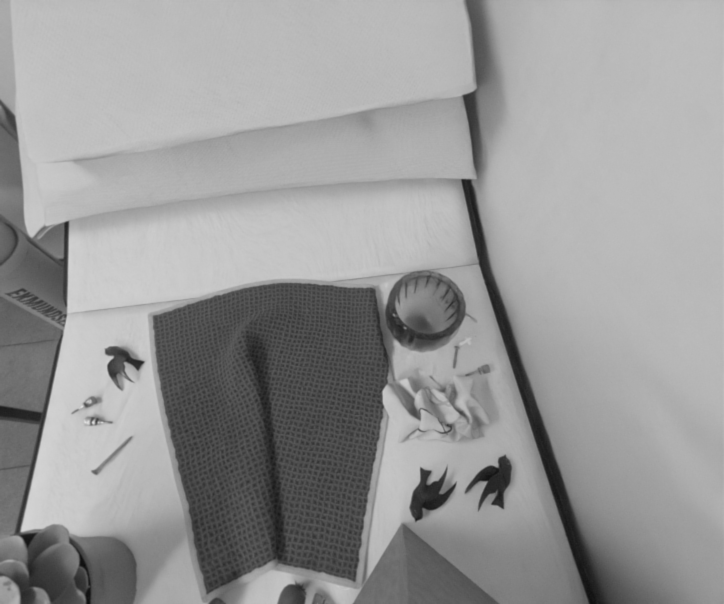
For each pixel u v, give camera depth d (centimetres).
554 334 41.6
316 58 41.3
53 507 41.0
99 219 53.6
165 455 43.0
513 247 48.3
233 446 42.1
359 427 43.8
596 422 36.4
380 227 53.9
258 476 40.4
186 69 41.0
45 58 41.9
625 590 35.6
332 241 53.4
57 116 40.9
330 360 47.3
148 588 37.8
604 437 35.5
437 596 24.5
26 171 50.0
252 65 41.1
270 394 45.6
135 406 45.5
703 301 24.6
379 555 38.6
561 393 41.6
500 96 46.8
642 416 30.7
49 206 47.5
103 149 40.1
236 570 37.7
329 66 41.2
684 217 25.1
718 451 24.9
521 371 50.2
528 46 39.9
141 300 51.2
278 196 54.7
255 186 49.3
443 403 42.1
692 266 25.0
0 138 90.2
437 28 41.5
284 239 53.3
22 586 28.4
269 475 41.0
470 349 47.9
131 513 40.6
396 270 52.6
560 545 38.8
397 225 54.0
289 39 41.7
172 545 39.3
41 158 40.4
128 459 42.9
